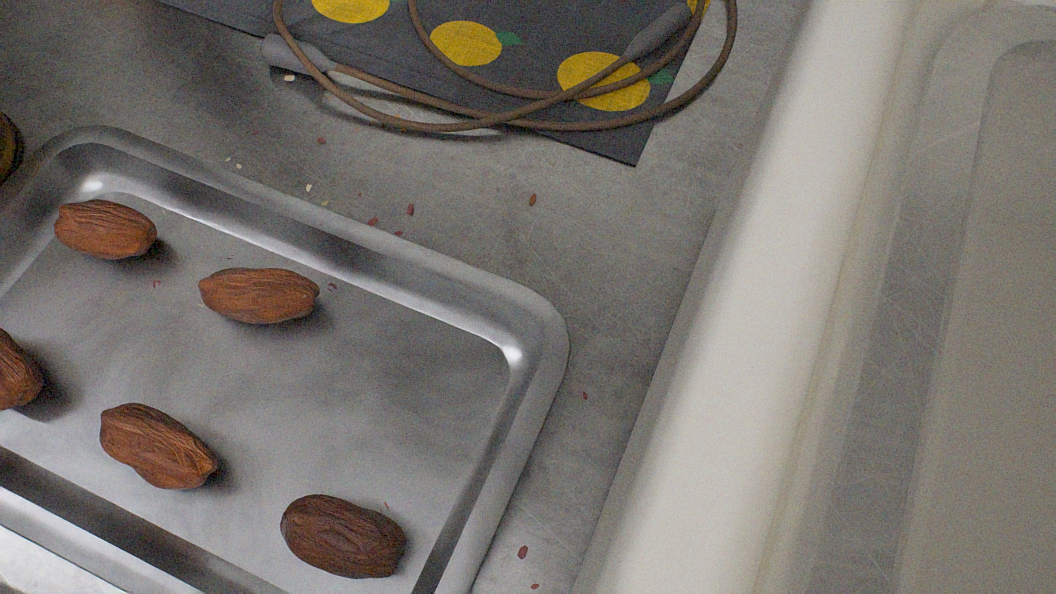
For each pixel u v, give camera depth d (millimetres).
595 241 315
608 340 294
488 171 332
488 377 286
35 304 301
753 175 165
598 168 333
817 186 161
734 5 375
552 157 336
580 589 177
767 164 165
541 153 337
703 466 133
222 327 296
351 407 281
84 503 262
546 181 330
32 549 258
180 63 363
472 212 322
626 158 334
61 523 242
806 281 150
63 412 280
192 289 304
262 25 373
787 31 372
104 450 256
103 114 348
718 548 126
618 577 125
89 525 248
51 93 354
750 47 367
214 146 339
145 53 366
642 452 144
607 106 348
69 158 317
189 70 361
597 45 366
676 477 132
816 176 162
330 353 291
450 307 296
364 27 372
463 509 260
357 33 370
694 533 128
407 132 343
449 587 233
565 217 321
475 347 292
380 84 348
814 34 183
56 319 298
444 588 233
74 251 312
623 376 287
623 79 350
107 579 234
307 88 355
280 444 274
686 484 131
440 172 332
